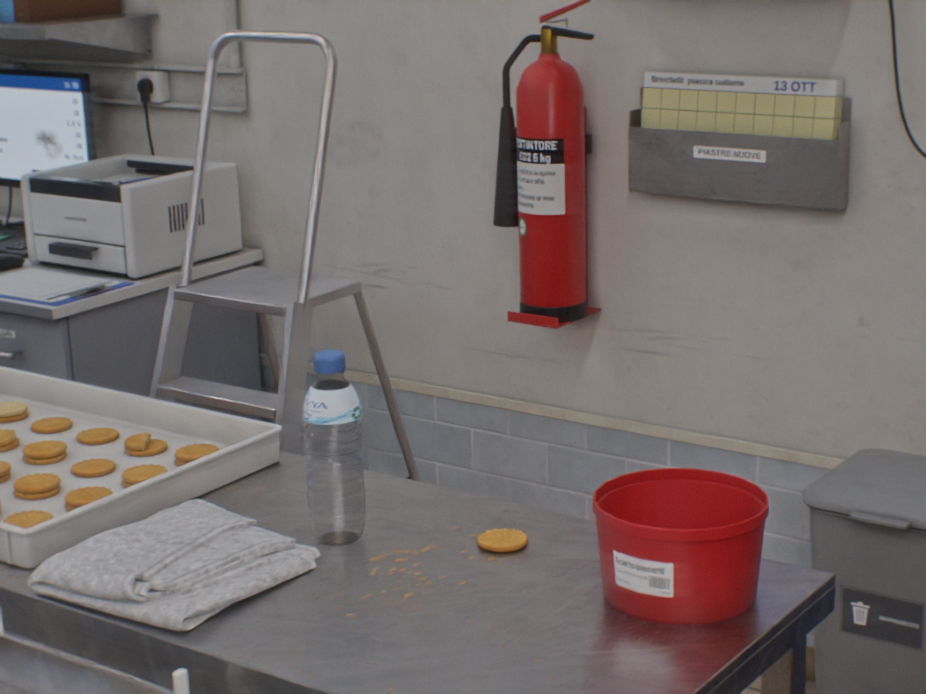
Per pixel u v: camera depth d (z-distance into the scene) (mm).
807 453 3258
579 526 1814
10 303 3548
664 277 3360
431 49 3562
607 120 3351
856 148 3057
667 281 3358
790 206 3162
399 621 1593
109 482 1980
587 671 1481
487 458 3733
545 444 3628
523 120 3274
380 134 3699
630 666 1488
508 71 3341
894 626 2856
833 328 3170
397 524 1836
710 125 3193
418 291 3742
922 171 2995
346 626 1586
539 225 3309
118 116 4173
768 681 1684
